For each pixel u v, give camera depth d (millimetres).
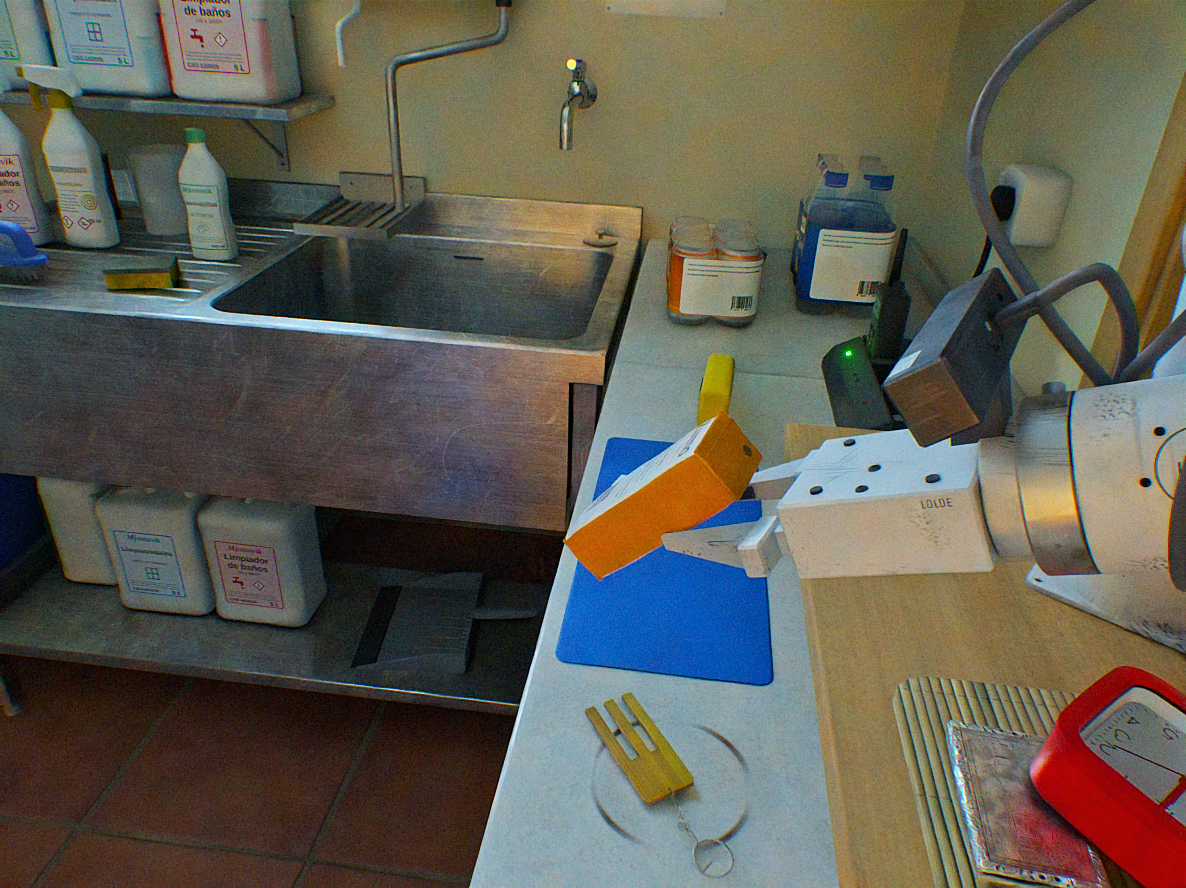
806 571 412
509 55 1587
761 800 561
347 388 1275
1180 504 303
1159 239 749
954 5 1464
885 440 432
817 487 404
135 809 1573
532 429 1269
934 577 657
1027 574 666
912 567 382
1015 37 1195
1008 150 1180
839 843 466
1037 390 1007
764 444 983
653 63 1564
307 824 1560
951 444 378
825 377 1124
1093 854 424
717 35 1530
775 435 1003
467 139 1667
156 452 1372
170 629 1698
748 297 1271
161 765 1659
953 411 319
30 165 1481
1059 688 559
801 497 405
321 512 2072
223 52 1464
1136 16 856
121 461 1389
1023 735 488
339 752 1703
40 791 1599
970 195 1327
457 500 1345
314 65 1638
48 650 1643
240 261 1505
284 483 1371
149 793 1604
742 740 604
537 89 1609
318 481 1361
